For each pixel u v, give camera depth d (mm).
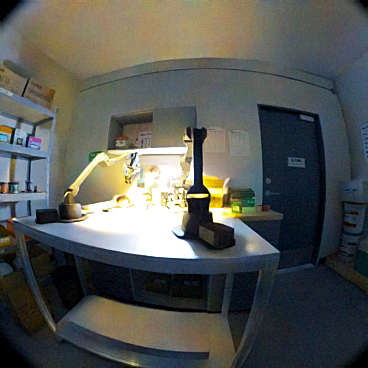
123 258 367
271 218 846
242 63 1507
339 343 274
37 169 1224
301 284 1090
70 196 594
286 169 1506
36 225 412
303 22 693
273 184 1517
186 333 558
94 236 445
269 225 870
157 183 1556
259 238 480
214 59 1540
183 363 400
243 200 1196
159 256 363
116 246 395
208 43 1299
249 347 340
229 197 1305
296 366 283
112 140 1411
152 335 523
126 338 468
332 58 968
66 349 337
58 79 1280
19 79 558
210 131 1519
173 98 1568
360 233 957
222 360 409
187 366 381
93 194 1628
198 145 617
